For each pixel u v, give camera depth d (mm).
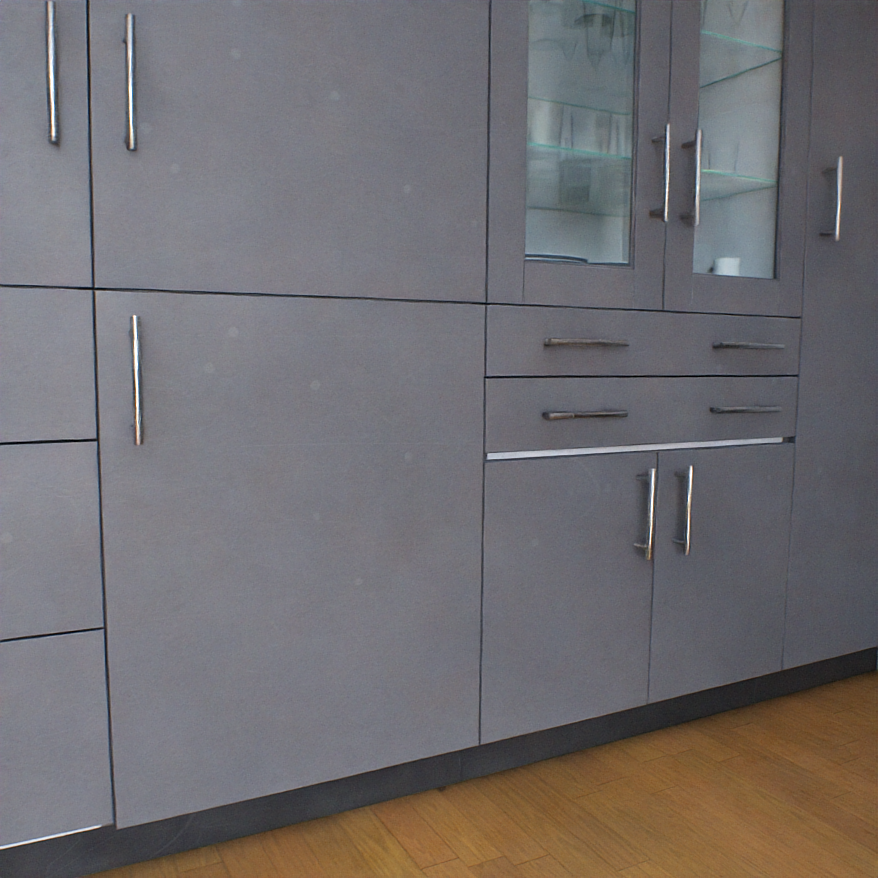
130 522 1143
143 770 1184
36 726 1112
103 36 1066
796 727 1752
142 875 1231
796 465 1756
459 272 1341
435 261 1319
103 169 1083
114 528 1134
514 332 1400
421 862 1276
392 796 1459
